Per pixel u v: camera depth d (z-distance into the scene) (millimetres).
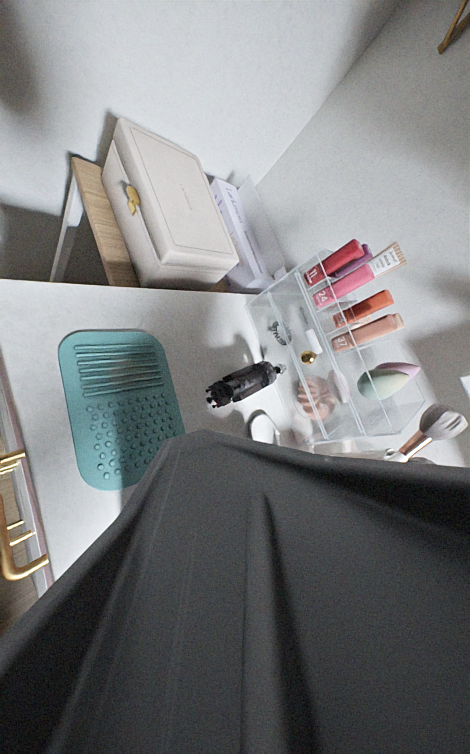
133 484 236
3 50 314
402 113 409
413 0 392
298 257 559
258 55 386
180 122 427
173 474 53
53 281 589
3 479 741
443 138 382
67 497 207
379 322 301
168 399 283
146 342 288
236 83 406
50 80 342
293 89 442
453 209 384
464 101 366
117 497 228
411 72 398
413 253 421
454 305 397
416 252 418
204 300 373
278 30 371
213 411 321
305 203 530
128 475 235
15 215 485
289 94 447
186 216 358
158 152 363
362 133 446
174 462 57
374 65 426
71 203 428
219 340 366
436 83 382
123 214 375
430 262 409
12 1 290
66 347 236
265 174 583
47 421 214
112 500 225
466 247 380
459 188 377
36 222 511
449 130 378
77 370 236
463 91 366
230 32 355
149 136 362
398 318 318
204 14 334
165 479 52
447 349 411
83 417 227
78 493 212
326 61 425
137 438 250
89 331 257
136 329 290
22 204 470
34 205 478
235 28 354
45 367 225
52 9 299
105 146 424
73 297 258
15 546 718
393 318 303
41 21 304
